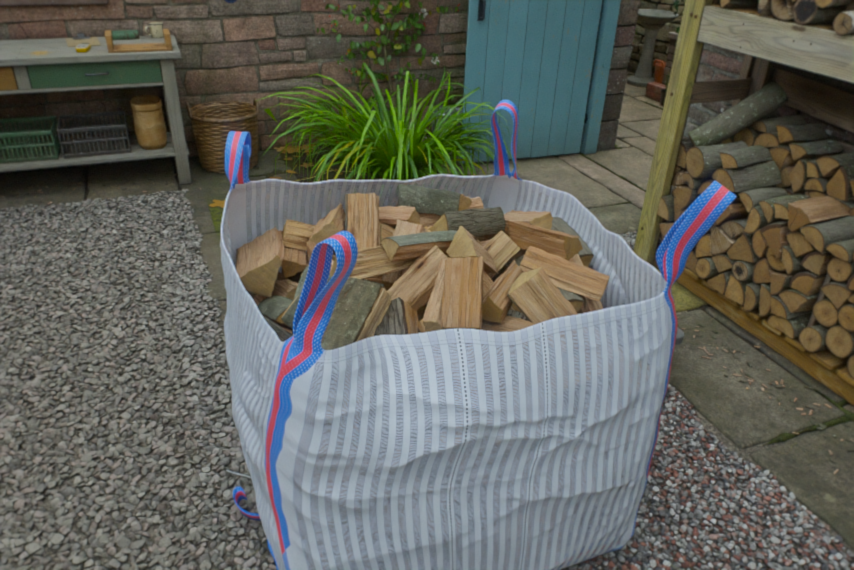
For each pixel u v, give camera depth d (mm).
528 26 4222
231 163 1806
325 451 1303
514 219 1980
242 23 4303
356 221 1901
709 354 2734
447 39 4865
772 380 2605
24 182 4064
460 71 5016
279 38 4439
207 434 2261
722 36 2713
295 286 1872
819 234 2430
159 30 4037
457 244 1634
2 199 3840
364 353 1316
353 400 1285
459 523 1447
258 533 1917
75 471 2081
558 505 1526
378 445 1312
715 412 2428
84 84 3670
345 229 1883
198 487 2060
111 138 3914
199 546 1875
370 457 1321
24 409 2338
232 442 2219
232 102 4440
